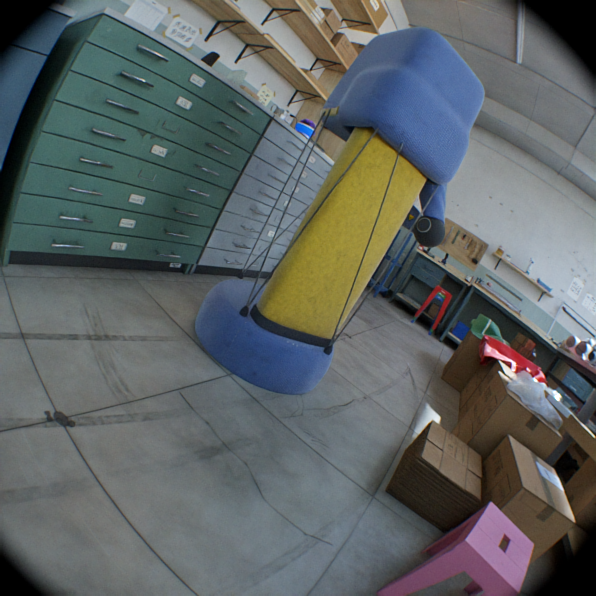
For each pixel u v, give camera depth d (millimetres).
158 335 1078
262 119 1398
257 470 772
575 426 1028
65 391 645
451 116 884
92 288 1086
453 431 1487
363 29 2068
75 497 443
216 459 739
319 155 1906
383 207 1028
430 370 2443
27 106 869
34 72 591
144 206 1212
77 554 347
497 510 592
